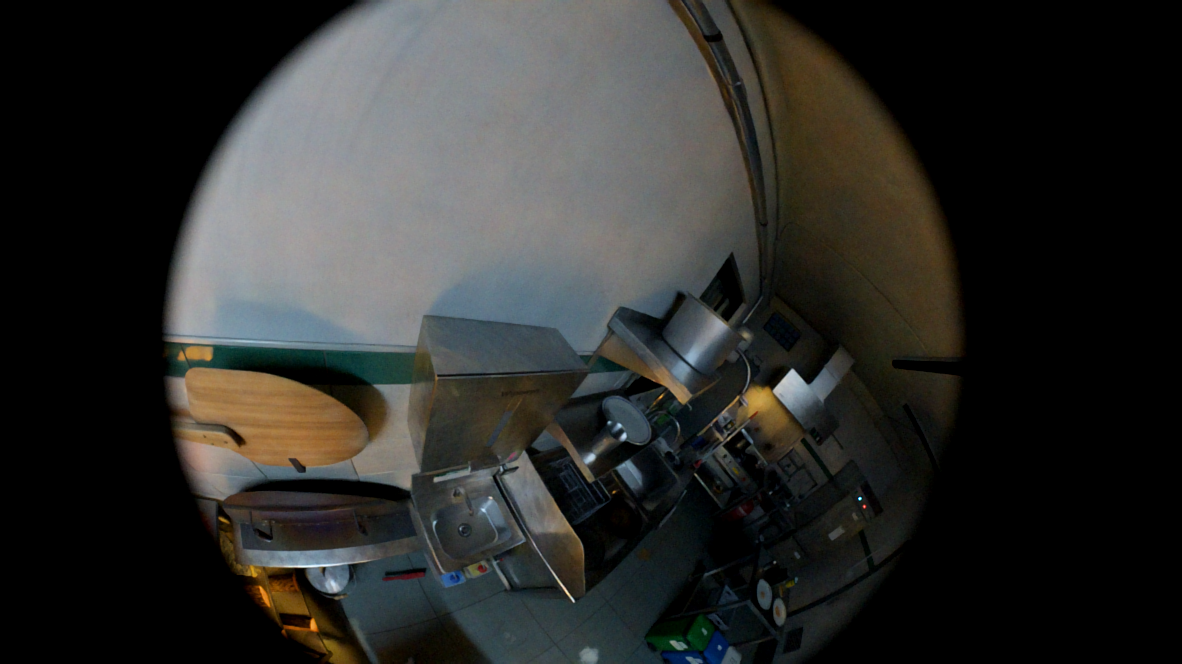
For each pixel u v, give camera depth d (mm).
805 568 1235
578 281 455
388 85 99
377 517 555
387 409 385
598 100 217
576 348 618
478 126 187
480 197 254
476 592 929
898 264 317
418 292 294
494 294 373
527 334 422
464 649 545
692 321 596
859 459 1378
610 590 1262
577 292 476
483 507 888
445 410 288
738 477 2273
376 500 476
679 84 222
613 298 555
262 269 123
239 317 117
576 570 602
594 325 590
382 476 522
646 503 1455
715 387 2169
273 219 106
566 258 400
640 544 1751
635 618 1062
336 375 274
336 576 430
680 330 625
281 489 284
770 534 1899
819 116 231
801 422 1787
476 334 345
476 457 440
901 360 548
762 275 1255
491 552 659
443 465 392
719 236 630
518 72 153
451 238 272
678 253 572
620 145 286
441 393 262
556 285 433
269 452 180
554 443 1086
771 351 2603
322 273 189
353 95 85
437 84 127
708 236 595
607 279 496
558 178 287
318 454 262
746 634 822
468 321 359
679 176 383
